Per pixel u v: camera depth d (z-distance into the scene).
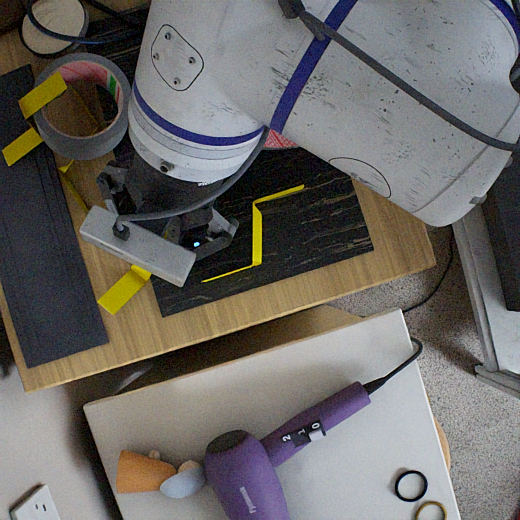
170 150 0.360
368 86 0.281
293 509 0.712
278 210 0.572
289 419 0.716
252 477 0.631
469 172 0.287
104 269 0.573
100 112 0.578
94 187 0.576
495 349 1.317
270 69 0.288
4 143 0.573
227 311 0.571
